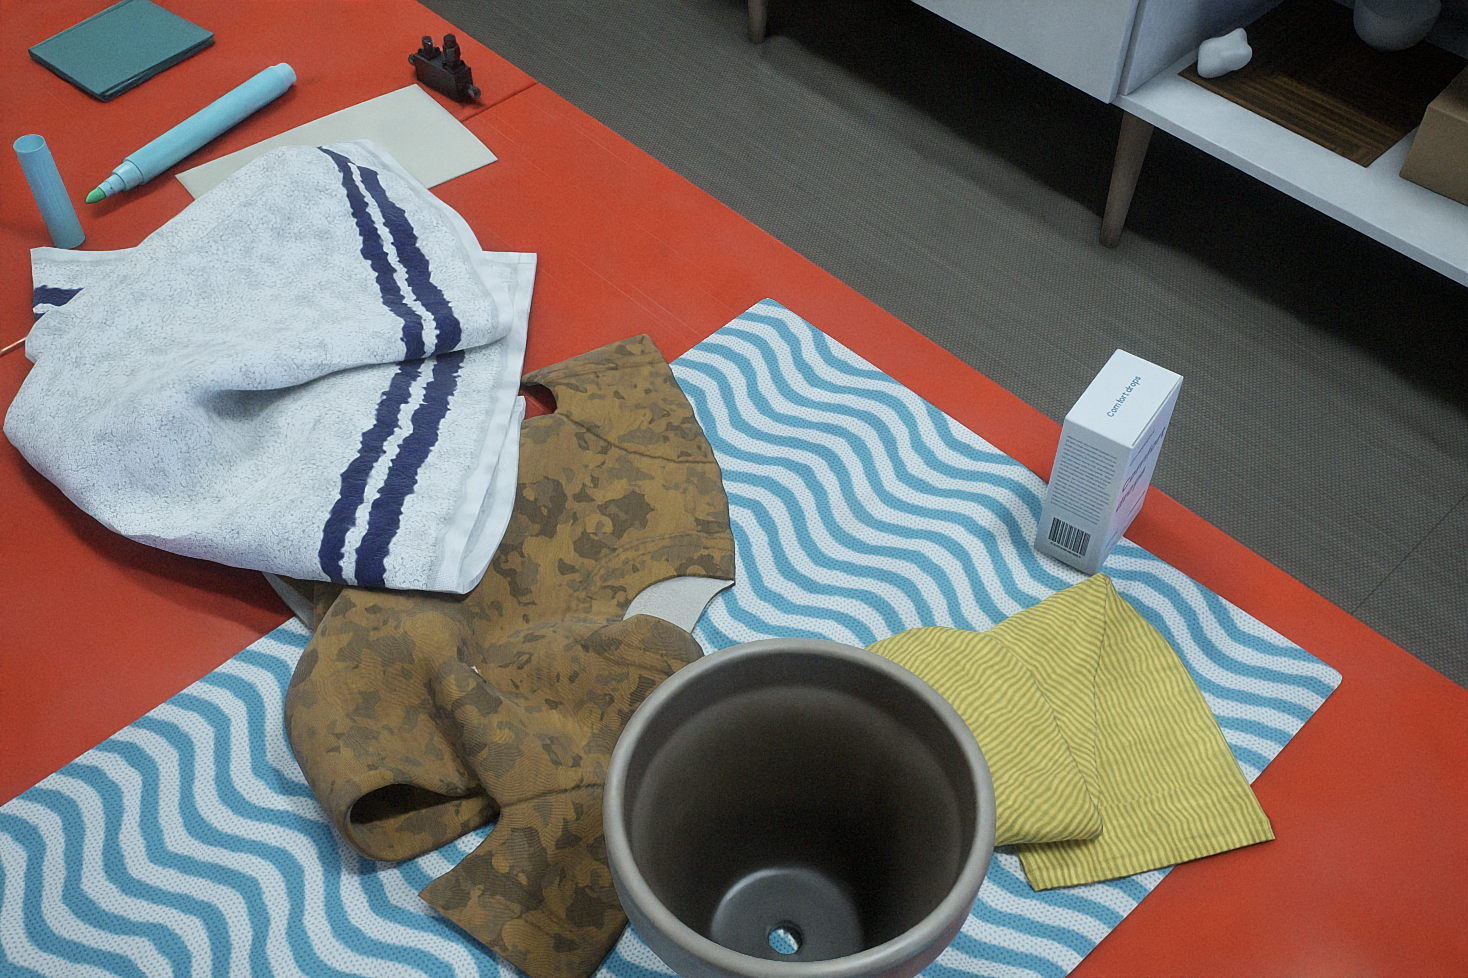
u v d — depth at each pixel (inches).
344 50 34.24
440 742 21.80
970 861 17.02
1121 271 83.30
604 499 25.31
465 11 99.55
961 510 25.44
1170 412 23.62
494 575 23.70
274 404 25.63
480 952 20.37
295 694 21.59
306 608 23.94
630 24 98.74
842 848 20.53
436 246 28.57
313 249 27.80
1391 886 21.18
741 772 19.88
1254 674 23.41
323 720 21.13
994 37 78.29
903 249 84.40
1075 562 24.57
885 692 18.91
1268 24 79.29
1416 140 69.49
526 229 30.25
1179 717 22.74
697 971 16.58
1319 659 23.60
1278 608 24.28
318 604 23.43
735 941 20.23
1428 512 72.19
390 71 33.73
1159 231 85.54
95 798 21.87
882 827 19.80
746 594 24.30
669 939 16.45
